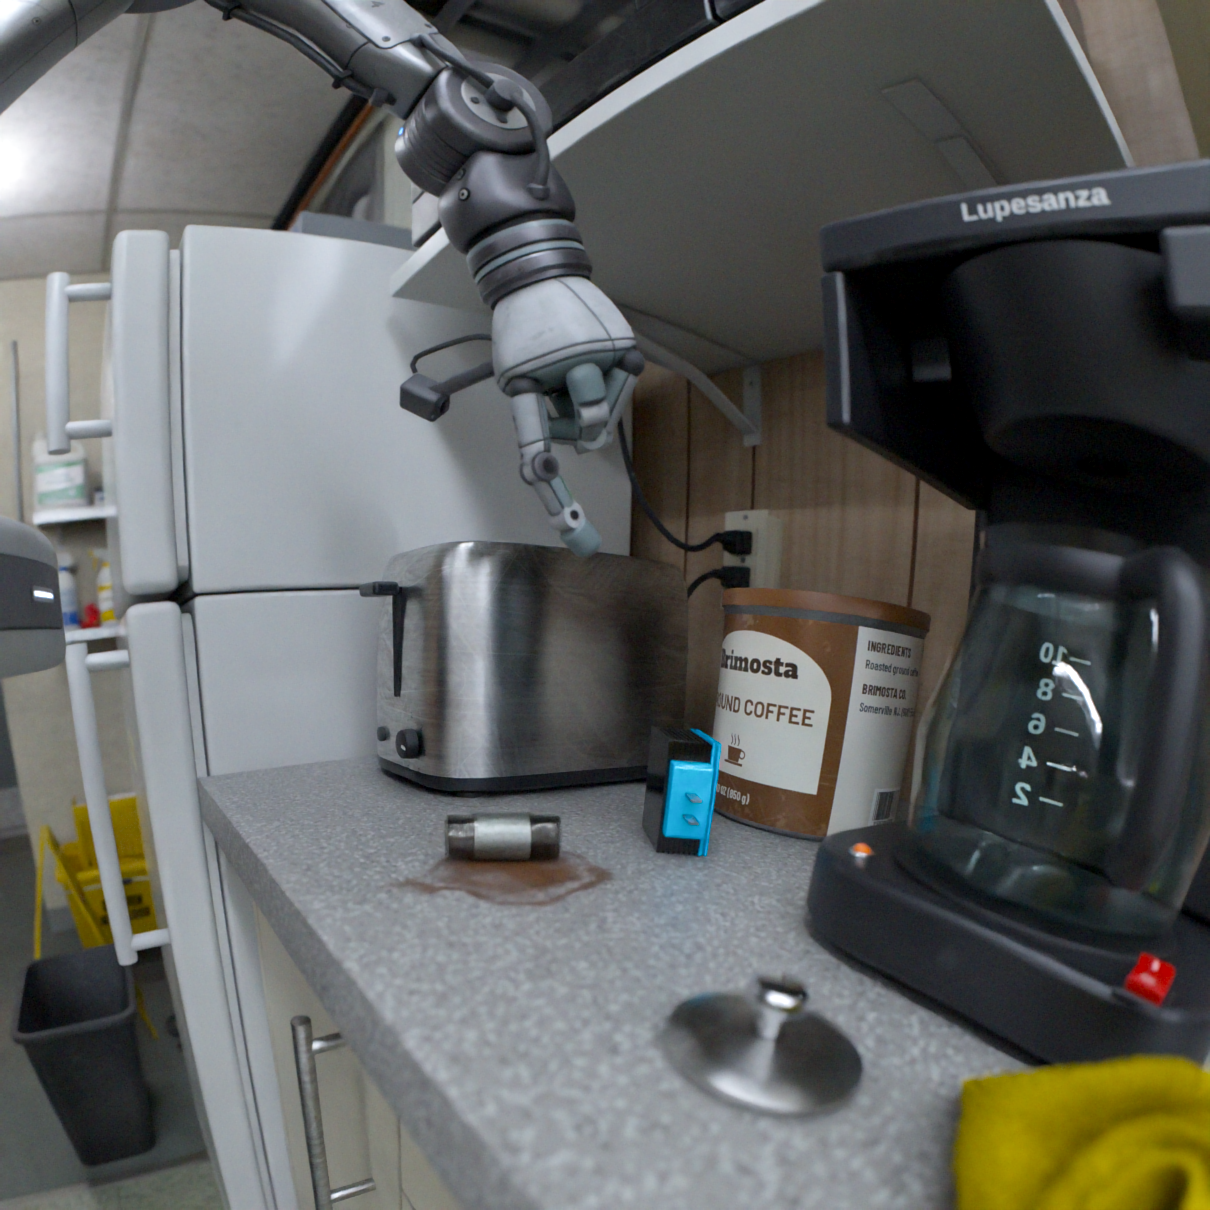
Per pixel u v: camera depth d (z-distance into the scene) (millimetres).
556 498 290
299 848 398
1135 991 142
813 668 369
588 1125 178
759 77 136
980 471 232
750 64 128
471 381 291
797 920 298
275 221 1308
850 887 245
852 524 512
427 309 504
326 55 154
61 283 393
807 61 113
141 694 571
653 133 206
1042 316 104
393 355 516
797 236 280
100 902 2015
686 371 513
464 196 201
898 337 179
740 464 601
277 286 446
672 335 494
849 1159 158
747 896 325
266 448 517
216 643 579
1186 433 91
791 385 505
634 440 726
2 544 243
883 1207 141
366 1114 434
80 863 2298
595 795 512
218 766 629
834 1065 184
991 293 115
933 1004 225
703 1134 172
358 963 266
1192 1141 77
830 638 356
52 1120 1496
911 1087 182
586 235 339
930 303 156
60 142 811
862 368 180
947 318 147
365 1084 421
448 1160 202
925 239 120
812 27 90
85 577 2017
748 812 437
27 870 3185
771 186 231
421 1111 216
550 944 278
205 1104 791
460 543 426
